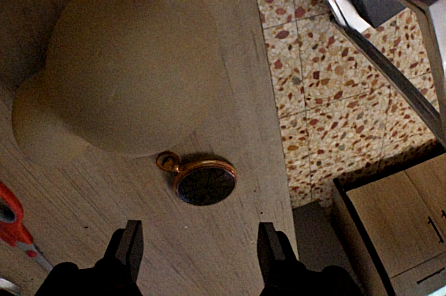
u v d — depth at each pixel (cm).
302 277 13.3
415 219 158.4
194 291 40.8
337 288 12.6
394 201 169.0
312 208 199.7
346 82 143.2
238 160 25.2
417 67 145.1
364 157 184.1
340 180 194.4
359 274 185.6
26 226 25.8
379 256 151.0
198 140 23.0
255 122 23.0
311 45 126.8
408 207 164.2
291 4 113.2
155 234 29.9
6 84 16.8
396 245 152.1
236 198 28.5
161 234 30.1
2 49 15.3
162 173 24.5
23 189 22.7
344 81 142.6
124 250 14.7
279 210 31.2
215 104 21.2
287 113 148.9
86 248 29.6
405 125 172.8
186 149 23.4
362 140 173.2
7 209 23.9
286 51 126.6
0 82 16.6
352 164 186.1
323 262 173.4
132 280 14.7
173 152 23.3
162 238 30.6
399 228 157.8
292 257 15.5
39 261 28.5
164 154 23.3
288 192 29.5
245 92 21.0
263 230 17.1
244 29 18.0
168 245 31.6
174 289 39.3
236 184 25.8
